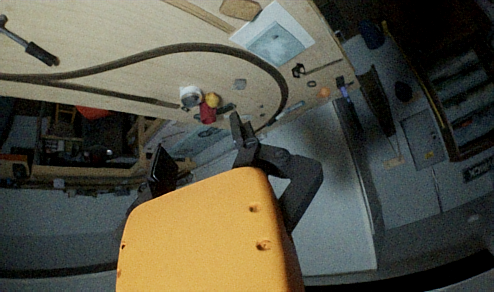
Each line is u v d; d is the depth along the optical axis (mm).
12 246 1006
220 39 645
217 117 1230
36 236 1349
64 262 1527
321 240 1350
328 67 955
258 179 98
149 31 516
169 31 545
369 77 2038
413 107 1713
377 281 828
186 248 78
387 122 1907
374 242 1169
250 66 835
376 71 1863
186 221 90
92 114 1232
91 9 352
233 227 81
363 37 1926
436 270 611
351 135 1635
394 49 1826
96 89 652
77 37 407
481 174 1145
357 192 1215
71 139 1787
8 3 149
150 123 2103
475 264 430
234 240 76
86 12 351
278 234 77
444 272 553
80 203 1996
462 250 667
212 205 93
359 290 821
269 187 97
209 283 64
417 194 1639
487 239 556
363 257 1132
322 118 1421
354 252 1180
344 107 1902
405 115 1775
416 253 997
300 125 1535
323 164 1397
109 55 536
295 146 1553
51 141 1580
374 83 1998
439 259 756
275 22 602
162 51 609
